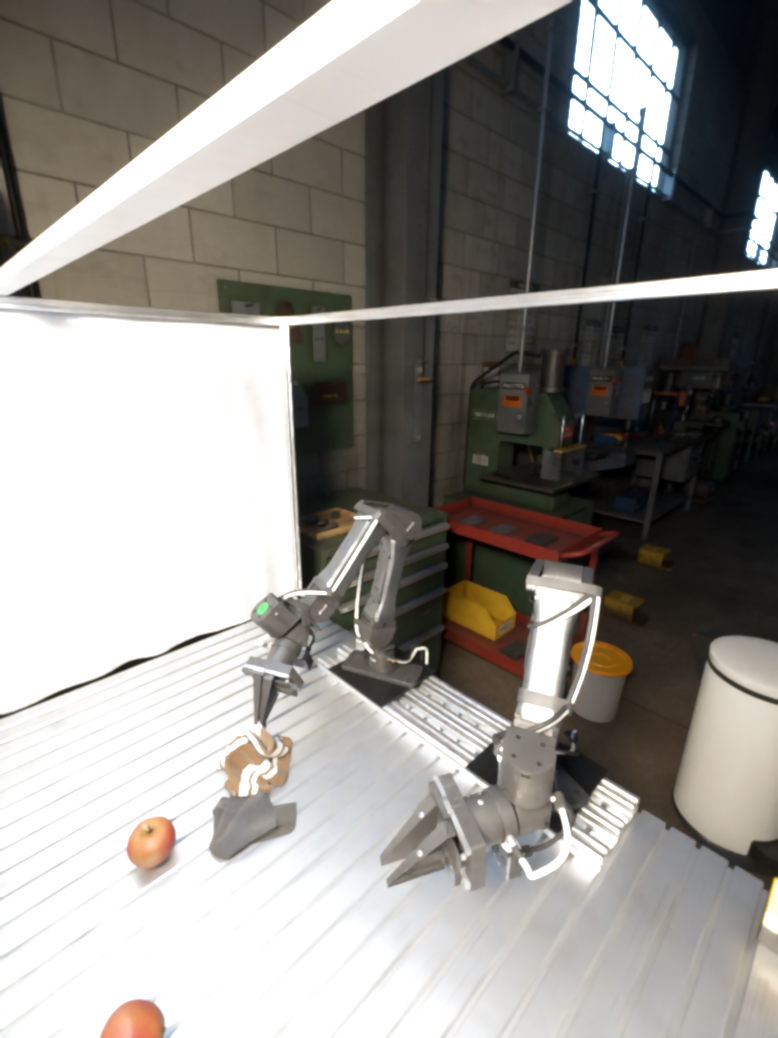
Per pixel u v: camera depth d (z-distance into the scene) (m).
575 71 3.531
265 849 0.769
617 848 0.789
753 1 5.776
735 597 3.572
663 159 5.211
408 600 2.253
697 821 1.763
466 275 3.220
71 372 1.011
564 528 2.553
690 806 1.786
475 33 0.162
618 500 4.909
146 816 0.823
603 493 5.803
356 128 2.407
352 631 2.008
